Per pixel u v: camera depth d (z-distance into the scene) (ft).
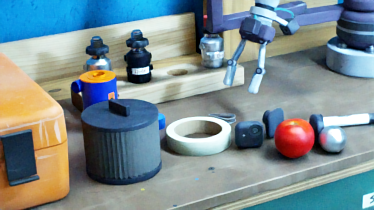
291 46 5.478
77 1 4.966
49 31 4.941
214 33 4.605
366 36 4.728
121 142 3.466
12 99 3.362
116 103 3.555
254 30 4.038
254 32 4.045
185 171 3.624
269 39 4.112
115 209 3.299
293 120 3.711
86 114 3.567
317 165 3.630
